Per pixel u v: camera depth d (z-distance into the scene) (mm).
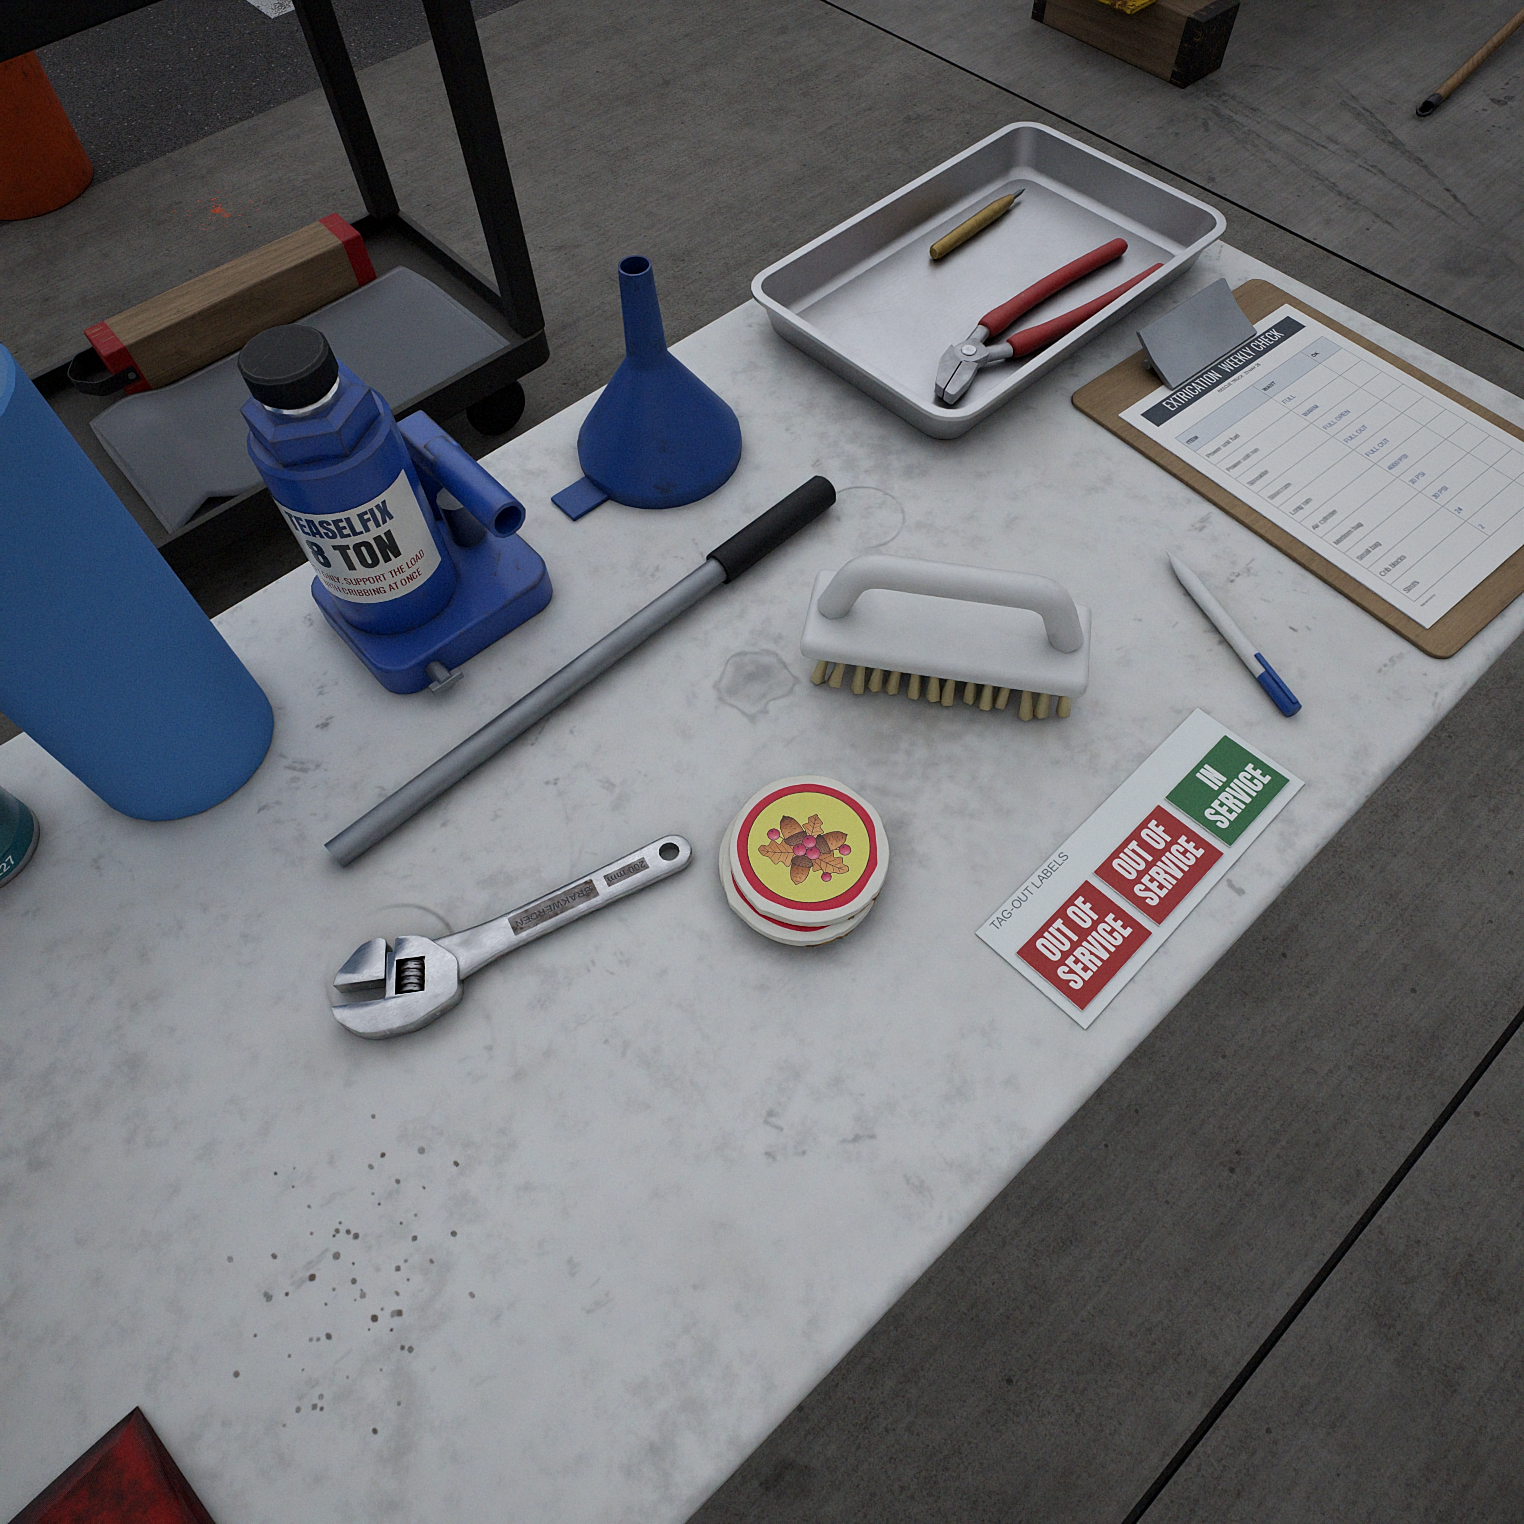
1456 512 723
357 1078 551
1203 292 808
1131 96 2371
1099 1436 1079
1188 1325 1128
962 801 624
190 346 1707
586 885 592
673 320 2010
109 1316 496
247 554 1735
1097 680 666
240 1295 499
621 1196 518
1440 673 661
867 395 806
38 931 599
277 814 633
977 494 750
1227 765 628
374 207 1848
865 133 2322
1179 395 790
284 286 1746
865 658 629
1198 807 614
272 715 667
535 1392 476
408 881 608
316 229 1784
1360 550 708
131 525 526
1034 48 2491
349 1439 468
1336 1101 1242
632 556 730
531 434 795
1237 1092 1251
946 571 594
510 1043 558
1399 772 1465
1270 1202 1188
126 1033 567
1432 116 2301
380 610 645
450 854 616
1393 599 686
